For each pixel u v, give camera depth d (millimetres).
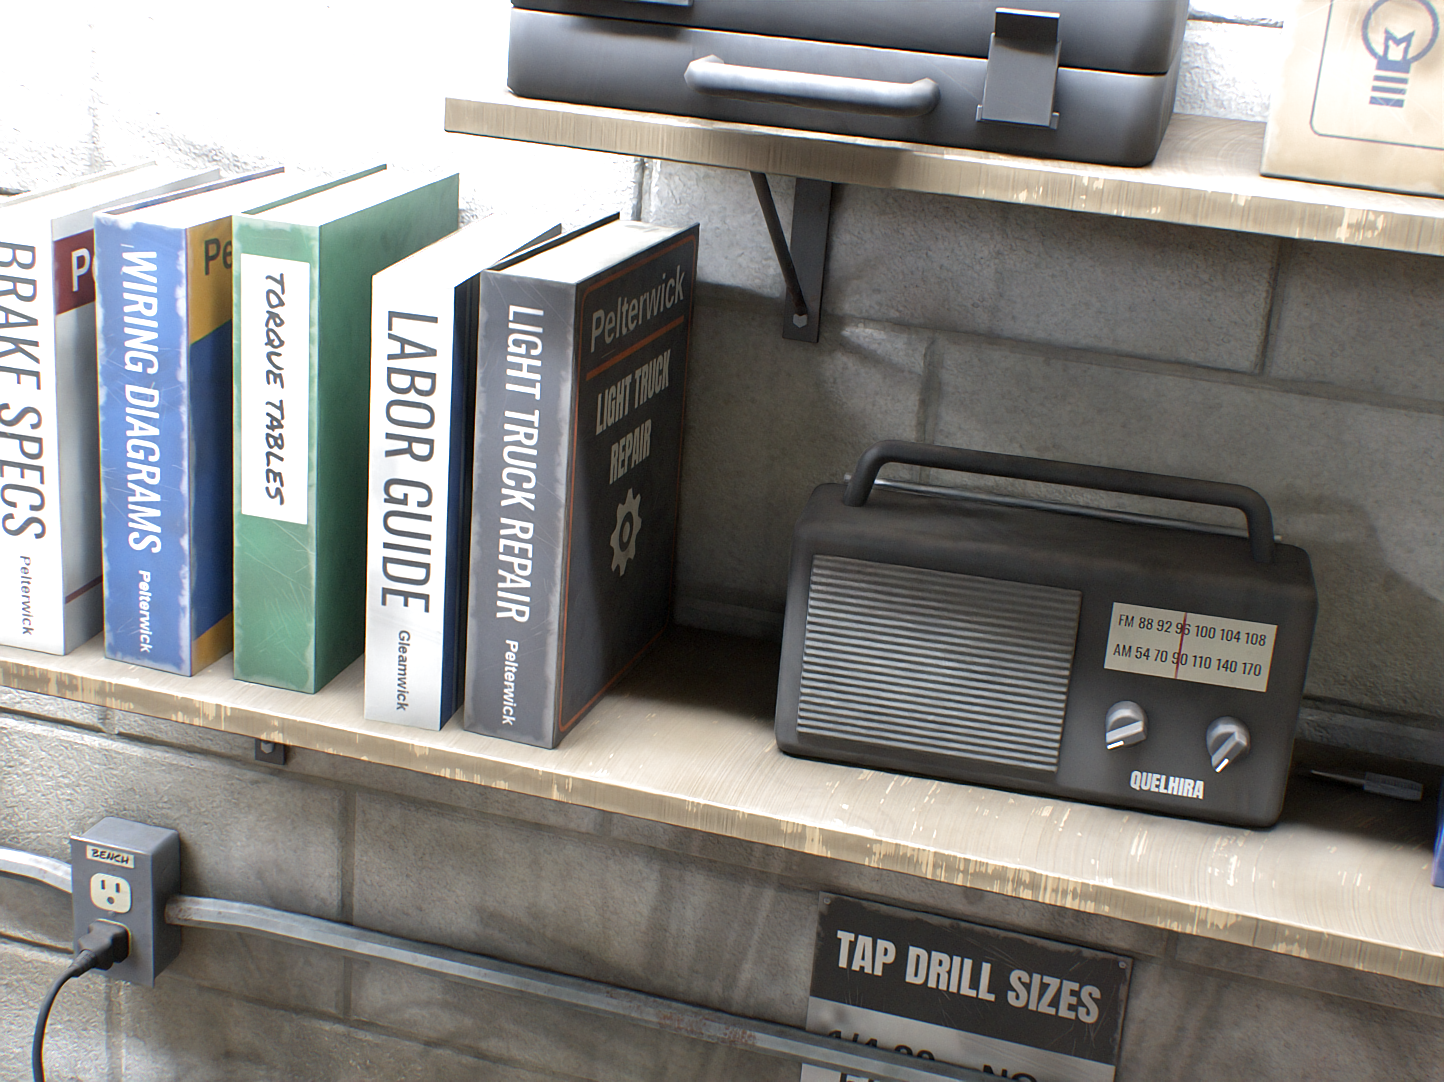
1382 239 960
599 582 1250
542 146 1350
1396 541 1270
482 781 1212
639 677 1331
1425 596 1275
